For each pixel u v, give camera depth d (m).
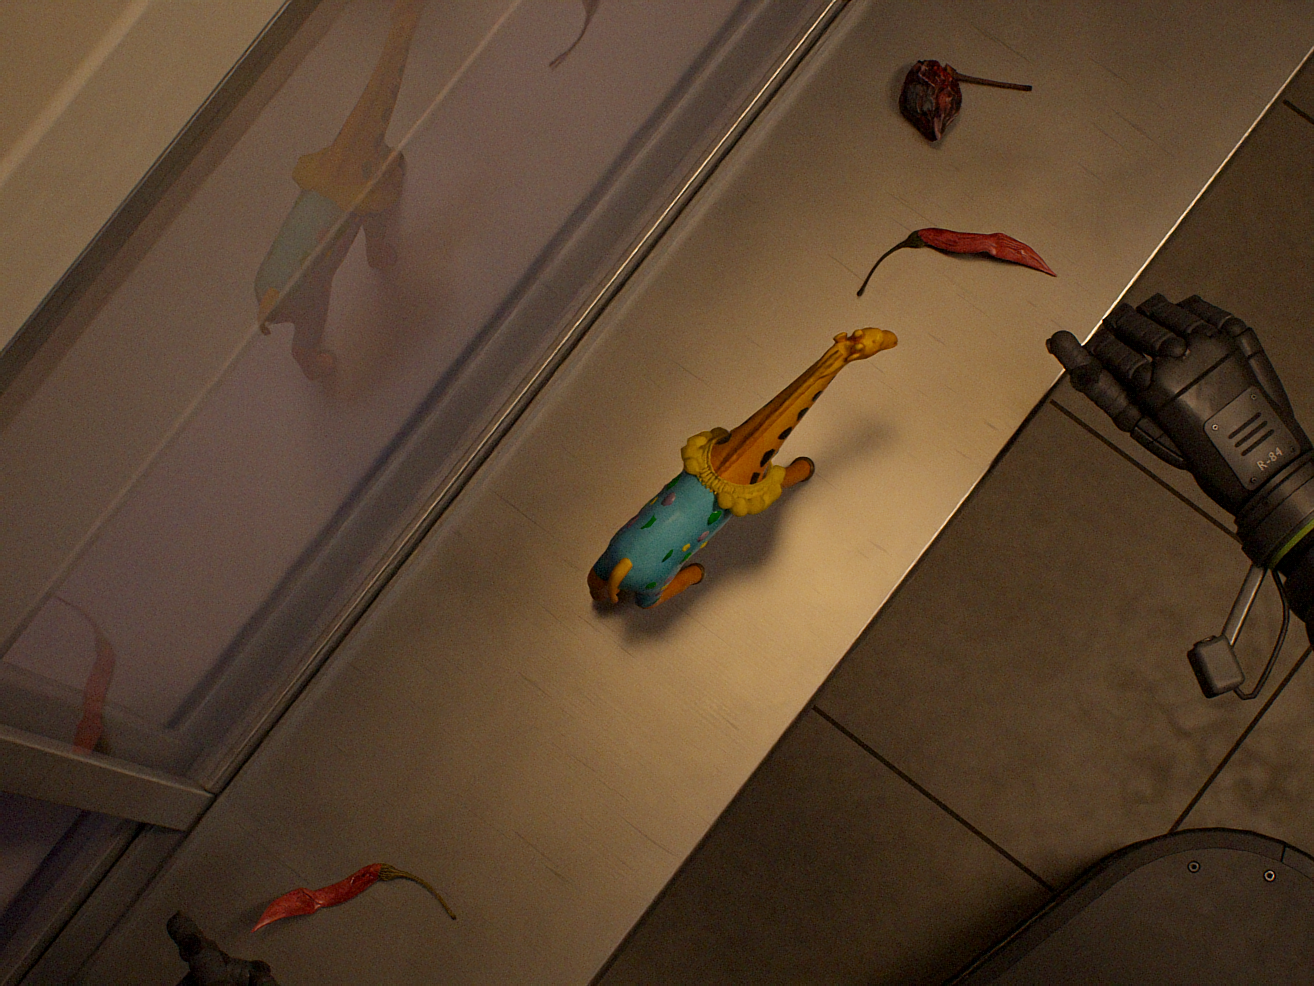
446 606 1.618
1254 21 1.639
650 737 1.601
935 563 2.345
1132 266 1.623
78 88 0.824
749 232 1.639
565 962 1.586
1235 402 1.439
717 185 1.640
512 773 1.603
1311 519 1.423
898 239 1.633
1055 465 2.350
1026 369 1.618
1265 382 1.452
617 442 1.626
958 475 1.612
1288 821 2.299
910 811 2.318
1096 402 1.458
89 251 0.909
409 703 1.612
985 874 2.307
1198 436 1.440
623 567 1.492
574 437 1.628
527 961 1.588
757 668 1.603
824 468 1.617
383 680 1.614
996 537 2.345
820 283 1.632
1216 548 2.333
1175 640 2.325
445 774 1.605
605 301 1.618
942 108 1.621
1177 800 2.306
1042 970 2.049
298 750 1.612
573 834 1.596
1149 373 1.439
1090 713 2.320
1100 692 2.322
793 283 1.633
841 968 2.303
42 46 0.824
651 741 1.601
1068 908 2.055
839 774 2.325
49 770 1.280
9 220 0.842
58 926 1.585
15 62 0.824
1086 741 2.317
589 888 1.591
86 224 0.893
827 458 1.617
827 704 2.334
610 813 1.596
